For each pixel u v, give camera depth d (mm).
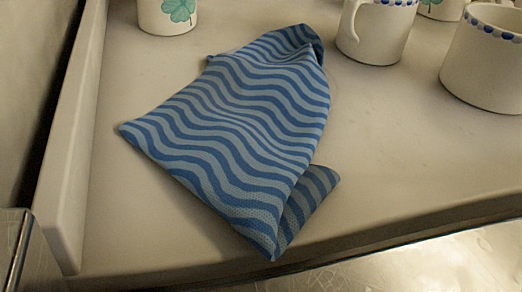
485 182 204
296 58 348
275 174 204
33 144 224
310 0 535
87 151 235
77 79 254
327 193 200
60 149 187
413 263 162
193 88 330
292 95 293
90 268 170
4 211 110
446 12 438
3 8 195
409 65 348
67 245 151
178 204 211
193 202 212
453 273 156
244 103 303
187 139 251
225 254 177
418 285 152
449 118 266
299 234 185
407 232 197
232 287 159
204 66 369
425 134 251
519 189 199
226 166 218
